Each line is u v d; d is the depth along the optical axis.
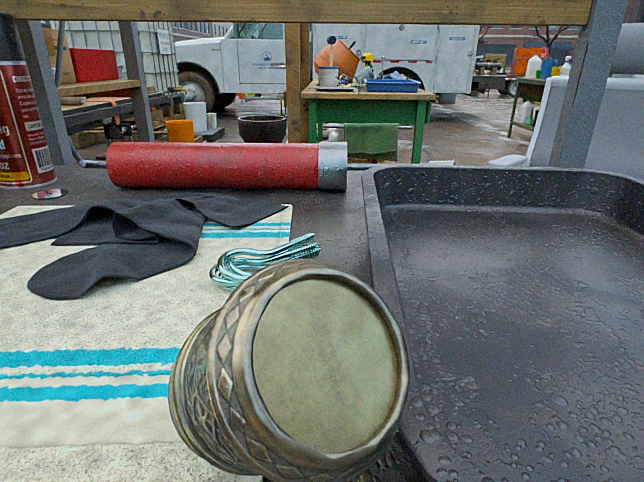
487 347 0.237
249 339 0.103
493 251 0.357
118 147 0.511
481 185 0.451
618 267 0.332
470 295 0.290
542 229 0.406
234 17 0.547
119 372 0.217
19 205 0.471
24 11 0.547
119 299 0.283
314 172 0.504
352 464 0.106
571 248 0.365
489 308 0.275
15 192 0.516
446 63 7.011
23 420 0.188
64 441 0.178
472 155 4.905
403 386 0.120
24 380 0.211
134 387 0.207
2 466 0.167
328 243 0.382
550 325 0.258
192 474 0.164
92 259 0.329
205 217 0.417
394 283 0.213
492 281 0.308
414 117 2.266
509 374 0.217
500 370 0.220
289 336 0.111
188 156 0.504
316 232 0.406
